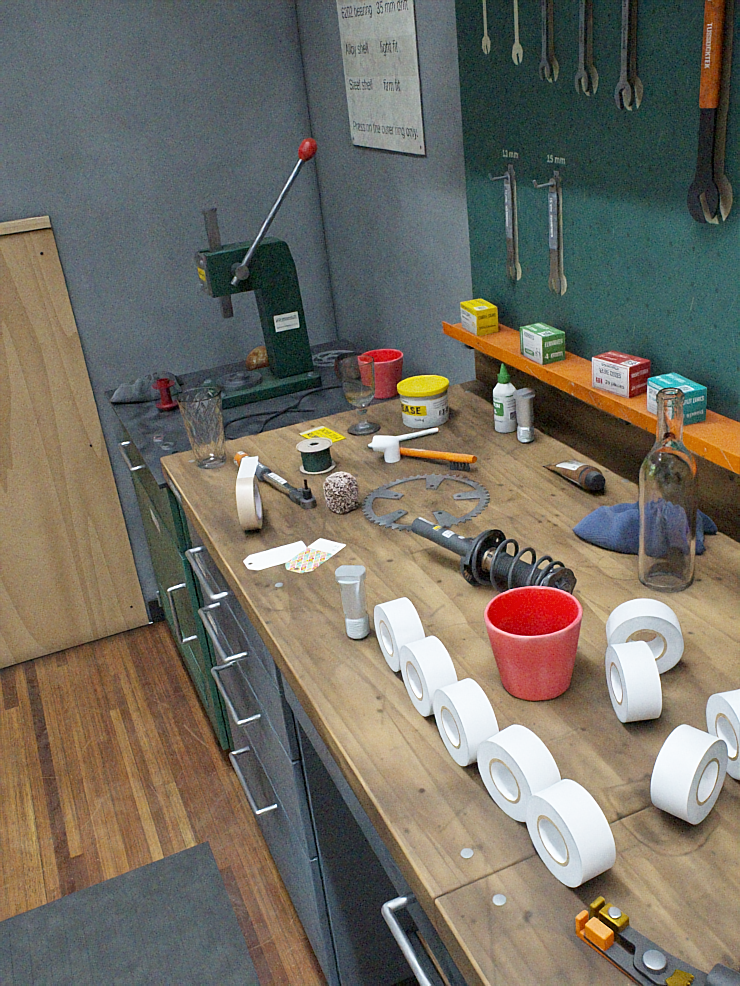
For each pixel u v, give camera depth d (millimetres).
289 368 2473
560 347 1686
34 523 2804
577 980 781
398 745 1054
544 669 1065
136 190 2597
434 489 1622
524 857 897
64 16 2395
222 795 2330
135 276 2675
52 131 2472
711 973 752
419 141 2111
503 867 891
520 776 902
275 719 1533
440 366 2325
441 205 2104
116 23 2443
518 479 1624
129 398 2503
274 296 2390
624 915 806
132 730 2593
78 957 1956
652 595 1266
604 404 1496
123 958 1940
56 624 2942
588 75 1470
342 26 2332
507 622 1135
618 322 1578
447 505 1564
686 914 825
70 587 2916
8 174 2468
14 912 2083
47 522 2817
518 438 1761
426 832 937
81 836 2261
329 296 2914
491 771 946
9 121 2428
